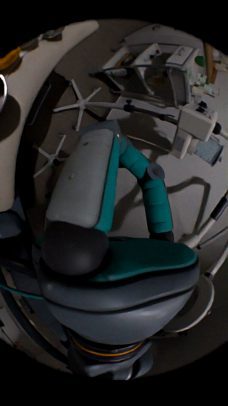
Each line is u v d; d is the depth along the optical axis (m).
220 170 0.493
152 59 0.283
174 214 0.720
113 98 0.847
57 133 0.749
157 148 0.731
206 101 0.407
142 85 0.664
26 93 0.095
